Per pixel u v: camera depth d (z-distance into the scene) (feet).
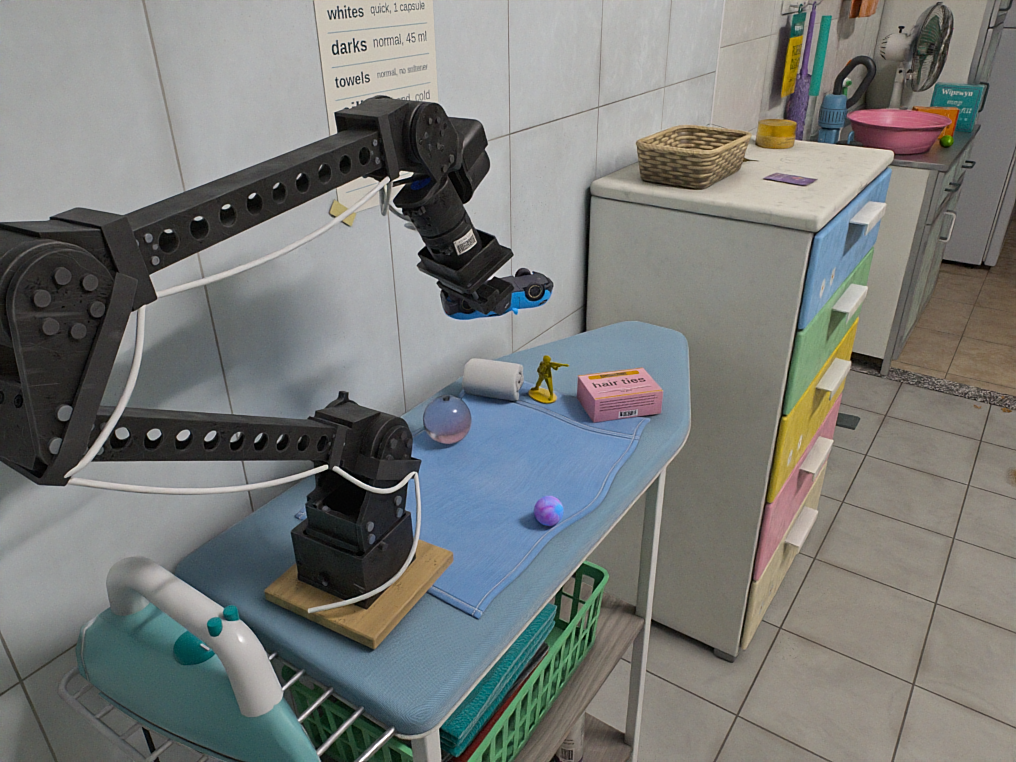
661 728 5.467
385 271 3.631
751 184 4.854
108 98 2.383
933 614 6.390
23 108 2.198
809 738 5.392
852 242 5.126
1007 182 12.477
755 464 5.132
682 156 4.673
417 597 2.744
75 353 1.515
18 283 1.390
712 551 5.630
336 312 3.434
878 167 5.285
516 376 3.902
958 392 9.569
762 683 5.797
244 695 2.161
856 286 5.462
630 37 4.992
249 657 2.144
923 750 5.308
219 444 2.007
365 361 3.679
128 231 1.638
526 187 4.440
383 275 3.626
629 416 3.836
